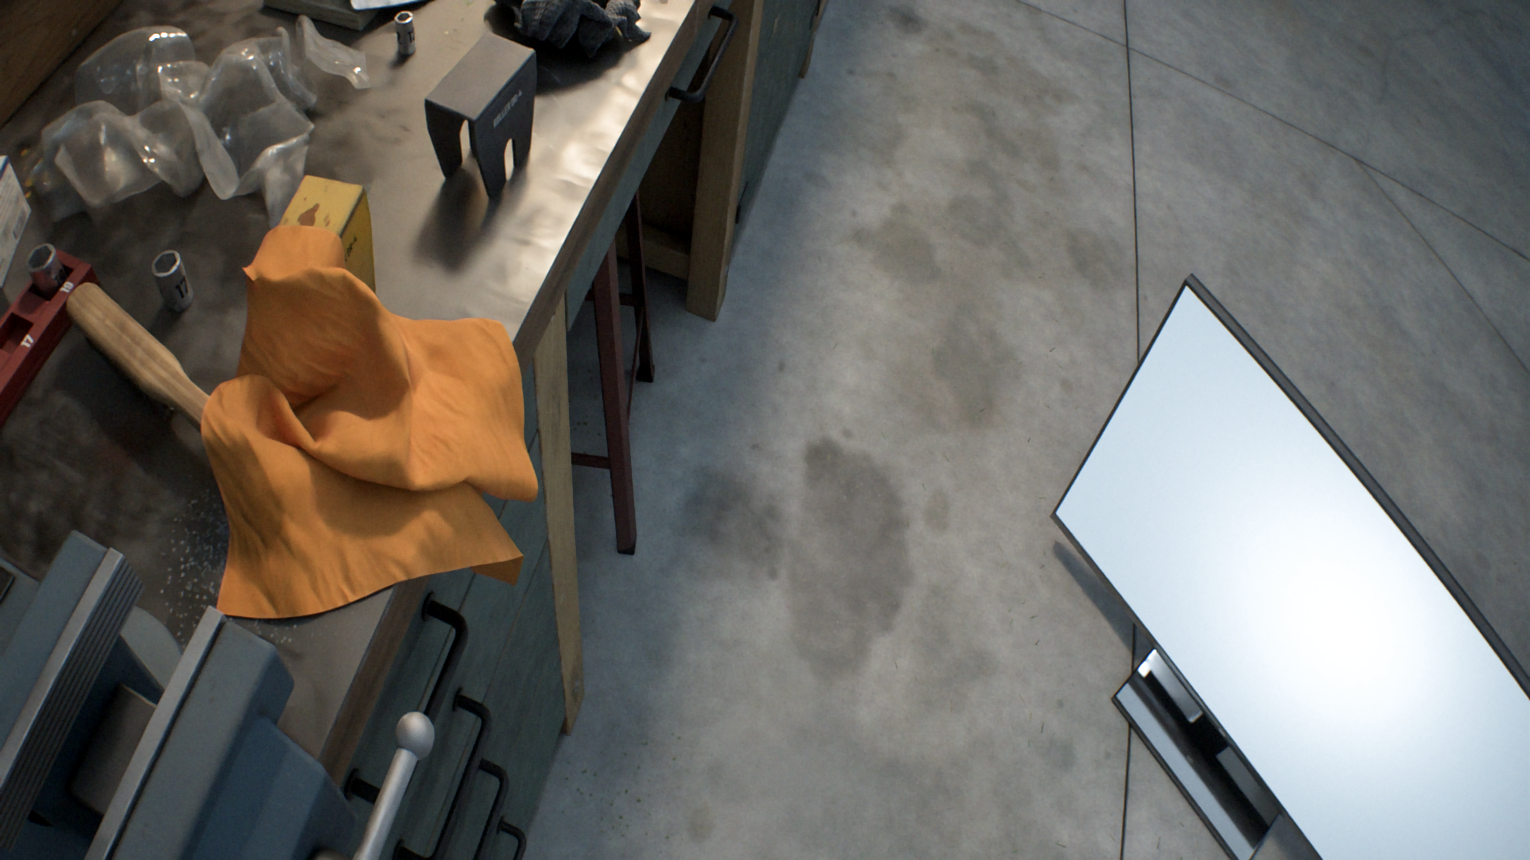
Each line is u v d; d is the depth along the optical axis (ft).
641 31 2.816
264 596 1.722
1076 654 5.315
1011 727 5.025
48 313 1.929
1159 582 4.948
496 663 2.979
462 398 2.038
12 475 1.767
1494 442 6.914
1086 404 6.348
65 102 2.413
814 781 4.733
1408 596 3.598
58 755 1.154
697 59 3.633
